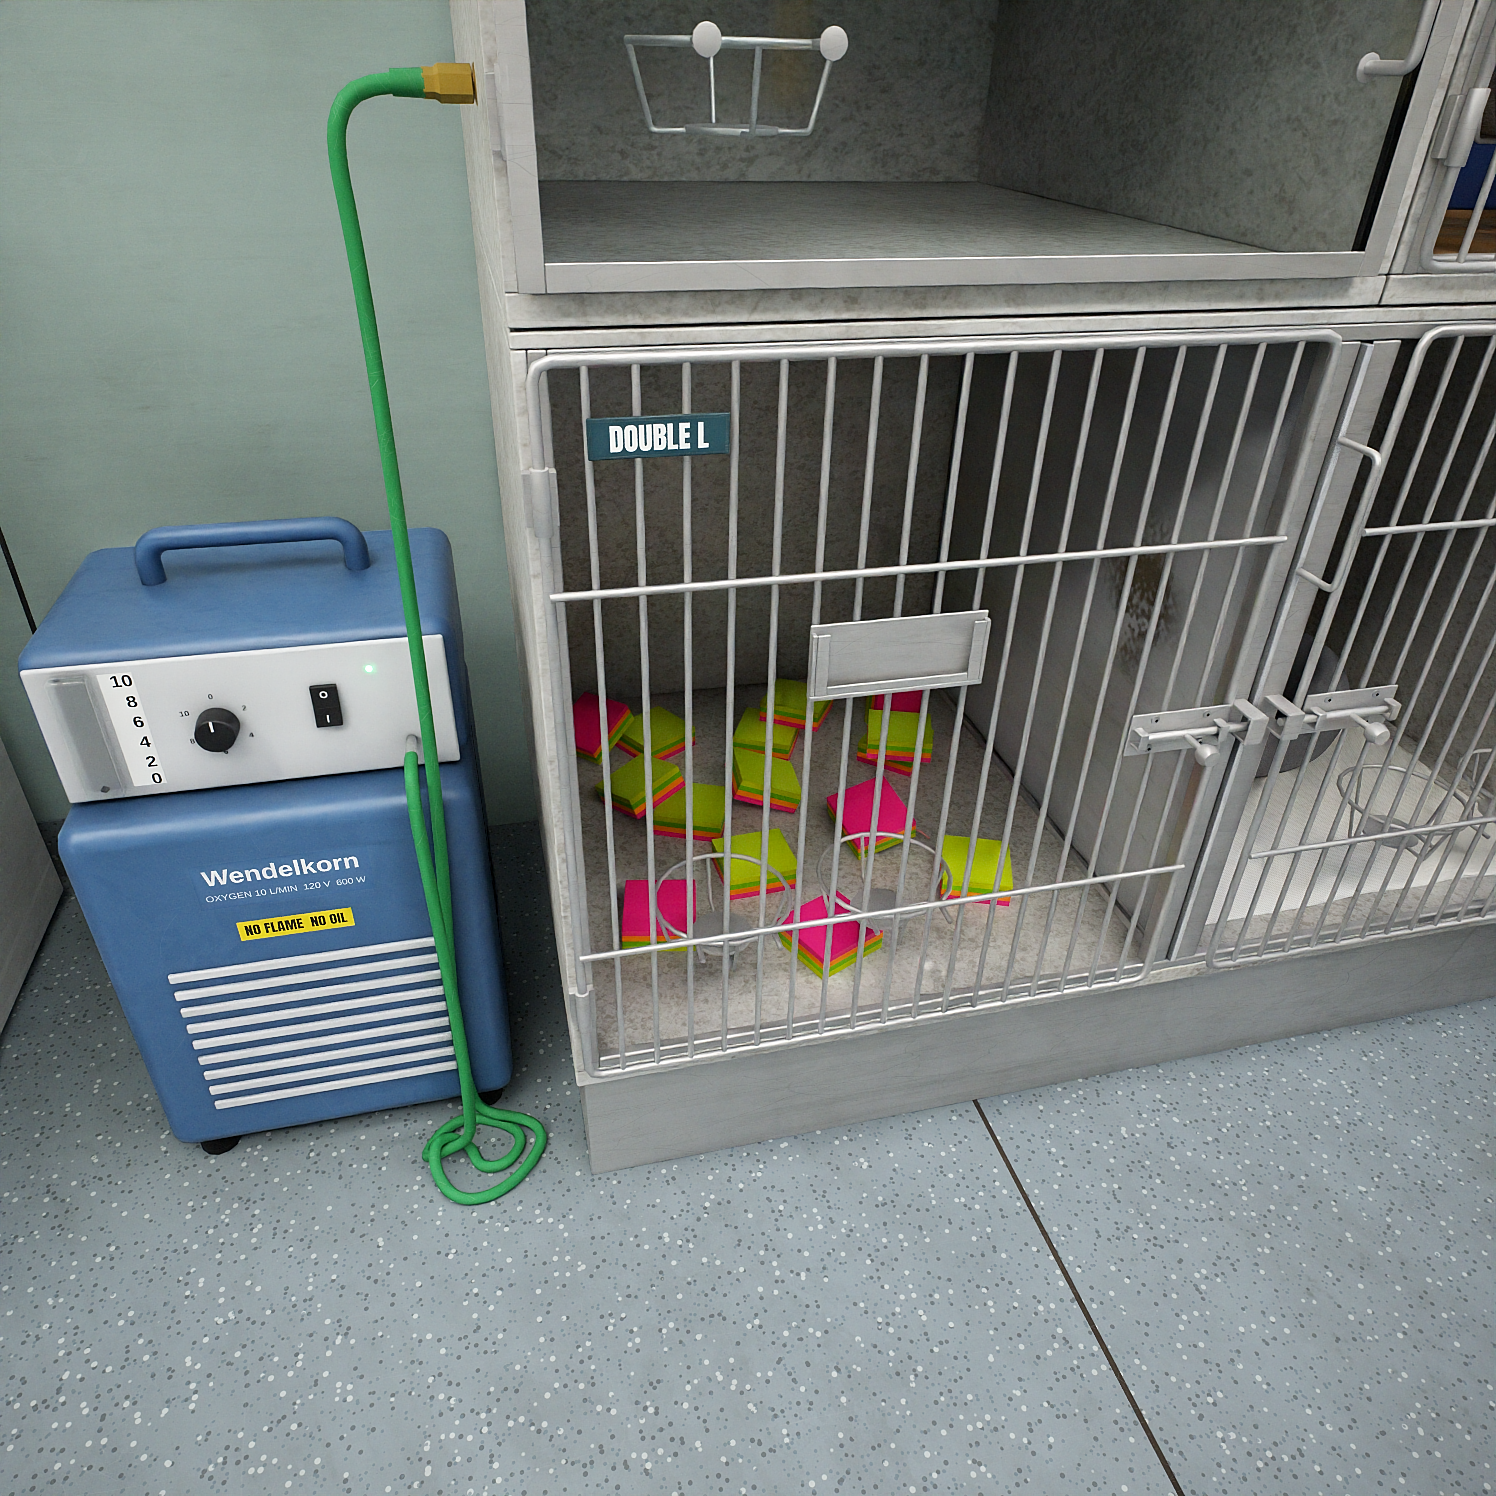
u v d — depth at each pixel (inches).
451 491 53.85
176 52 42.20
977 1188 44.73
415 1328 39.30
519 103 21.95
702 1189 44.40
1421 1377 38.62
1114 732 45.25
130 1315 39.47
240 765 37.31
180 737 36.23
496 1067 45.72
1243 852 40.18
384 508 53.49
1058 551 31.13
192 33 42.01
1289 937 43.69
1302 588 34.73
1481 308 30.81
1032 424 48.99
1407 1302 40.98
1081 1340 39.47
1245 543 32.19
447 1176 44.65
